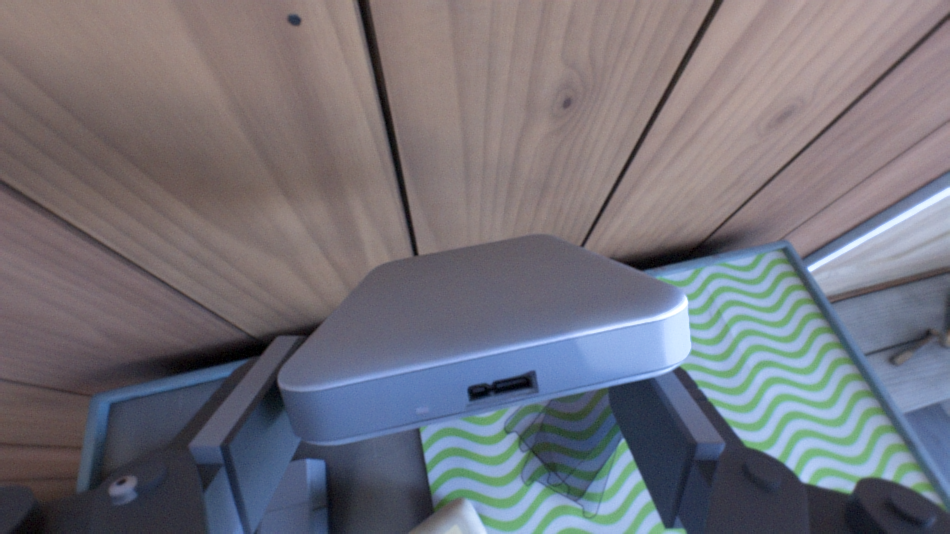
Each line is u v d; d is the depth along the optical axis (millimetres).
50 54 133
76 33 129
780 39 211
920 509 59
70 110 150
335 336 90
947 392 1023
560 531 321
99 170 176
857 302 1121
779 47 216
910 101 298
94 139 163
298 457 334
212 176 195
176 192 198
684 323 82
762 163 327
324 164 206
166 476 61
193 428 77
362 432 76
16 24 123
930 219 657
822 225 516
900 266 975
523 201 286
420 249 309
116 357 340
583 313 80
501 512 324
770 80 238
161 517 55
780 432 365
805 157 335
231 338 364
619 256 431
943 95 302
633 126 243
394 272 156
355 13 145
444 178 241
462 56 172
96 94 147
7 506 56
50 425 448
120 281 249
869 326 1091
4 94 140
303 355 82
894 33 229
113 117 157
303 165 203
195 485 60
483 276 122
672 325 79
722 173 325
